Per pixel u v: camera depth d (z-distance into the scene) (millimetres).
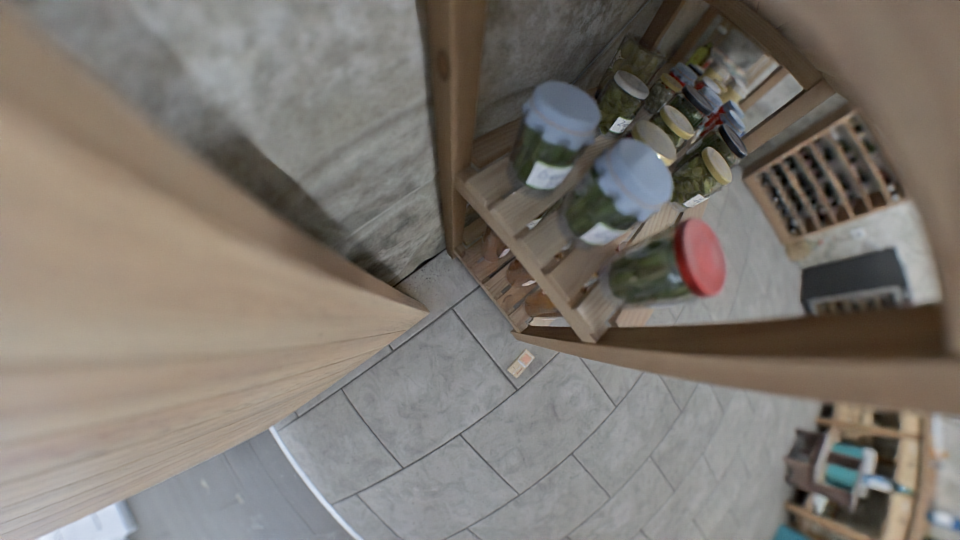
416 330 751
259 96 114
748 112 839
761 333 72
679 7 200
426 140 306
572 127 176
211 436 193
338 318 200
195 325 65
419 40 162
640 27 294
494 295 647
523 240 288
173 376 68
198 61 65
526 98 357
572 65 322
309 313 148
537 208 301
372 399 679
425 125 280
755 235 913
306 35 103
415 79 204
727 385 91
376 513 540
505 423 664
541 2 170
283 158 174
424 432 651
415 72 196
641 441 613
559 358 727
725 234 896
